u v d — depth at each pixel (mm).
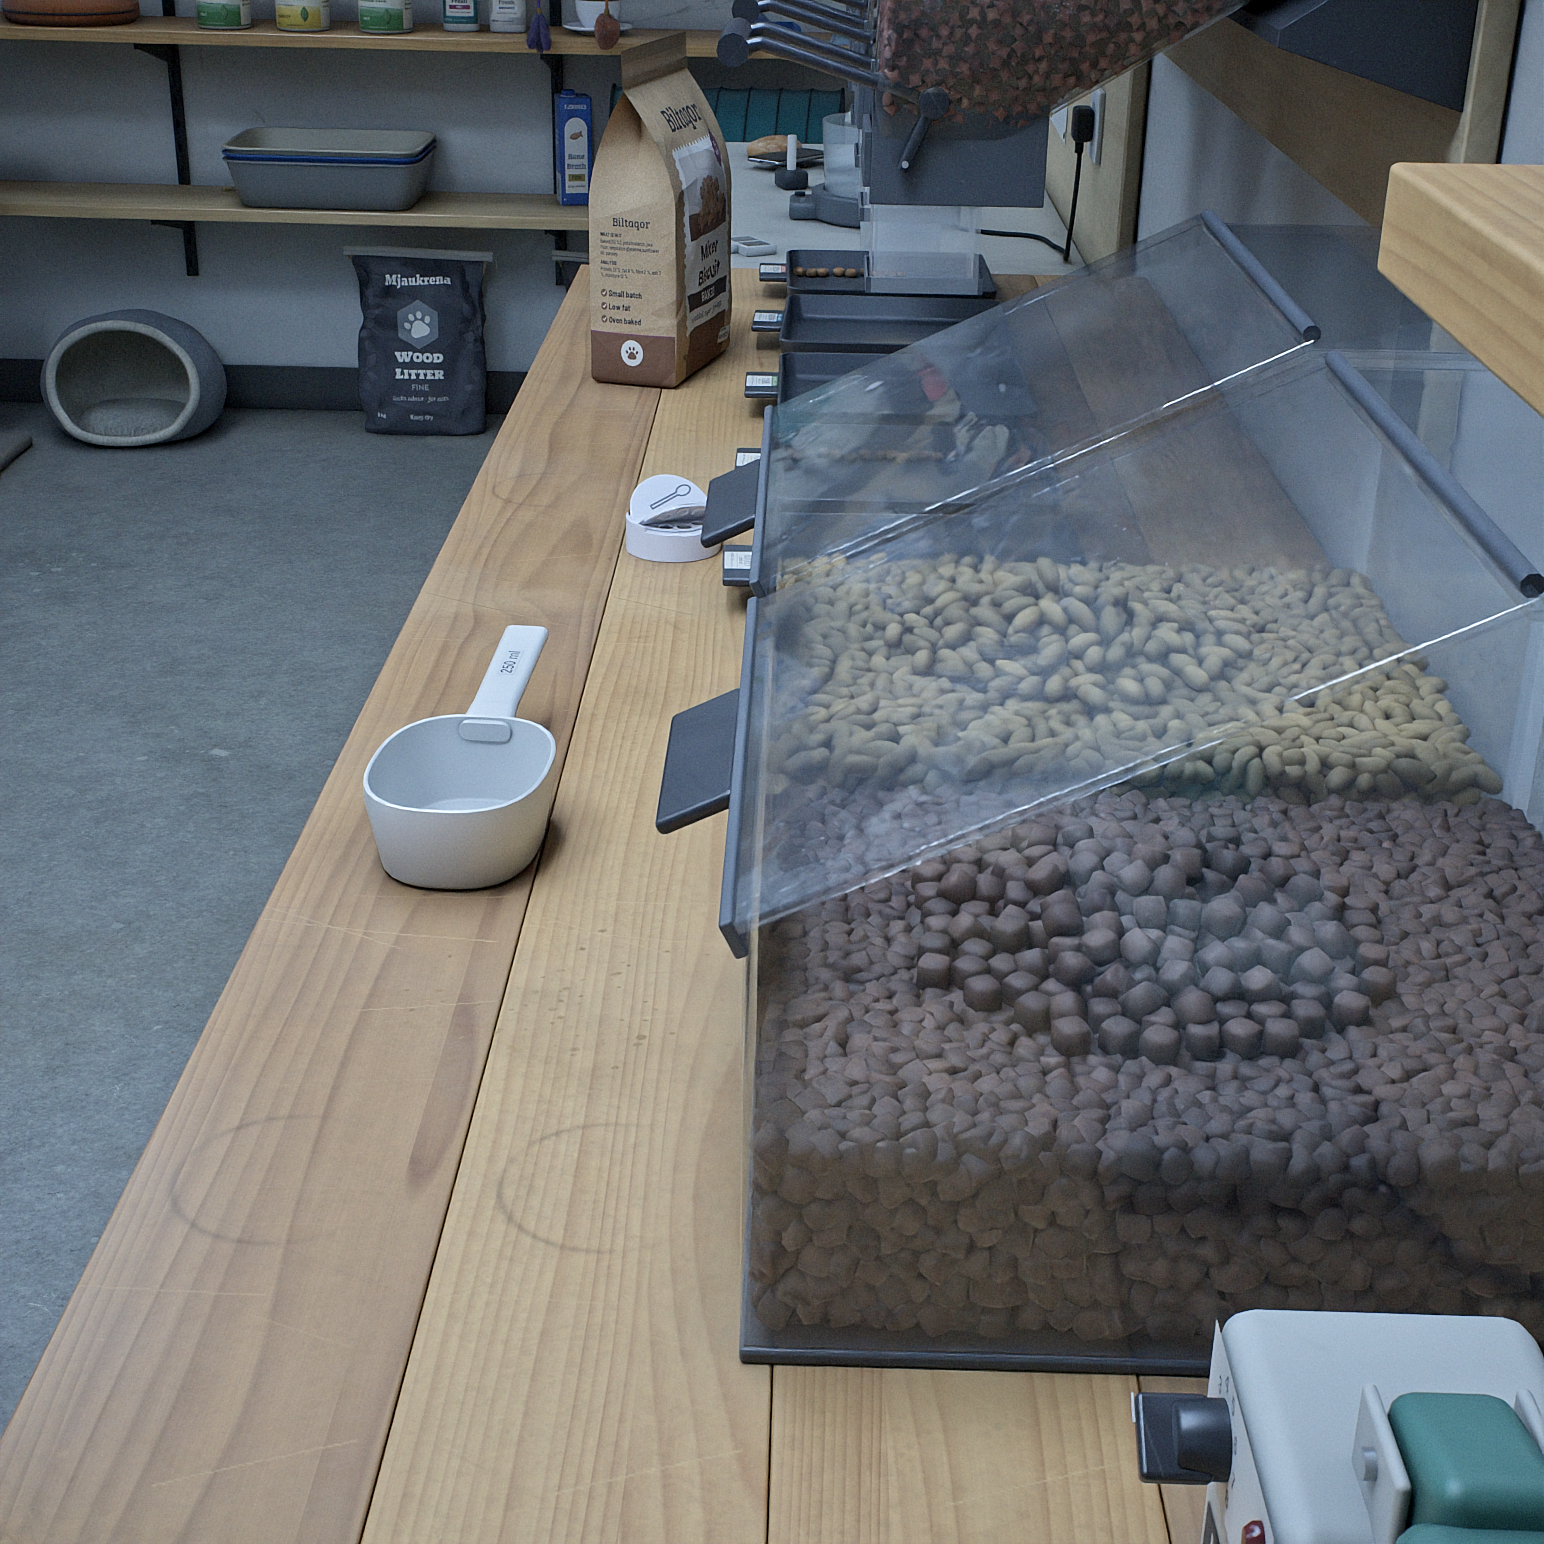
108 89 4867
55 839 3069
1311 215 1658
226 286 5036
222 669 3656
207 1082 912
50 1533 680
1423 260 494
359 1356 757
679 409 1892
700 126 1964
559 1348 762
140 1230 819
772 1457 715
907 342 2114
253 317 5063
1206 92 2116
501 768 1155
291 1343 762
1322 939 825
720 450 1779
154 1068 2536
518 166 4916
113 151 4921
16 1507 689
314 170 4637
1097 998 797
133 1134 2413
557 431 1821
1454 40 1190
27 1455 710
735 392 1947
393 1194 843
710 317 2007
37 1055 2557
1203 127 2127
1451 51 1192
